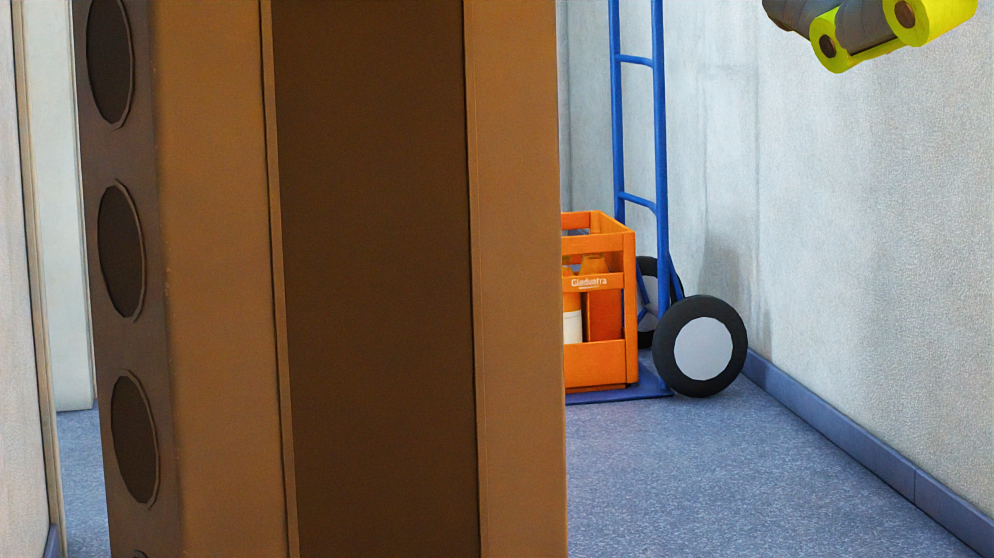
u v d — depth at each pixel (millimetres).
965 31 2473
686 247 4019
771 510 2752
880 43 401
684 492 2861
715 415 3314
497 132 916
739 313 3648
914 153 2690
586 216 3720
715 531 2666
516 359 943
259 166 841
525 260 937
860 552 2545
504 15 908
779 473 2941
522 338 943
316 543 888
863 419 2976
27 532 2284
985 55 2414
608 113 4692
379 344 893
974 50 2448
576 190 5149
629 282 3458
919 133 2665
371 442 898
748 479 2915
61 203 3415
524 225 934
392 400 902
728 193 3672
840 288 3051
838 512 2728
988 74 2409
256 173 841
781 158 3321
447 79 894
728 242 3694
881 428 2896
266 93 836
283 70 840
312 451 879
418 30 880
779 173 3338
